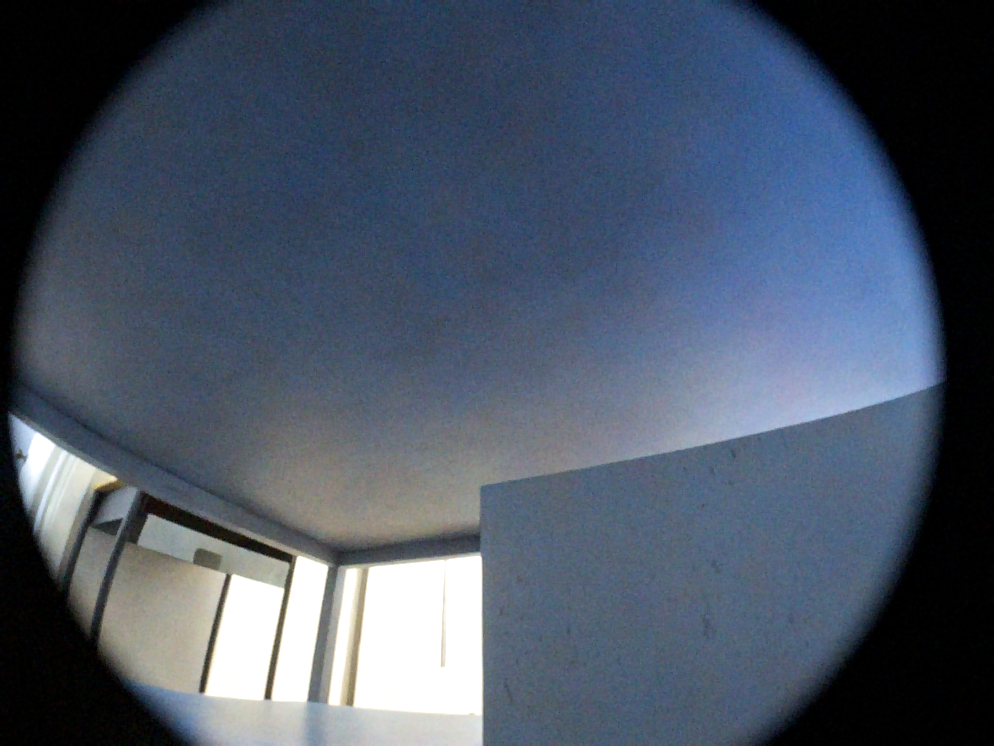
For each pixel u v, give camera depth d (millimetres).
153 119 299
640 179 355
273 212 379
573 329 507
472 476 847
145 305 467
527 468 817
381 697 1736
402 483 874
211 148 326
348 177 354
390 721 707
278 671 1743
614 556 239
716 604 203
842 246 399
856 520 195
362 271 437
